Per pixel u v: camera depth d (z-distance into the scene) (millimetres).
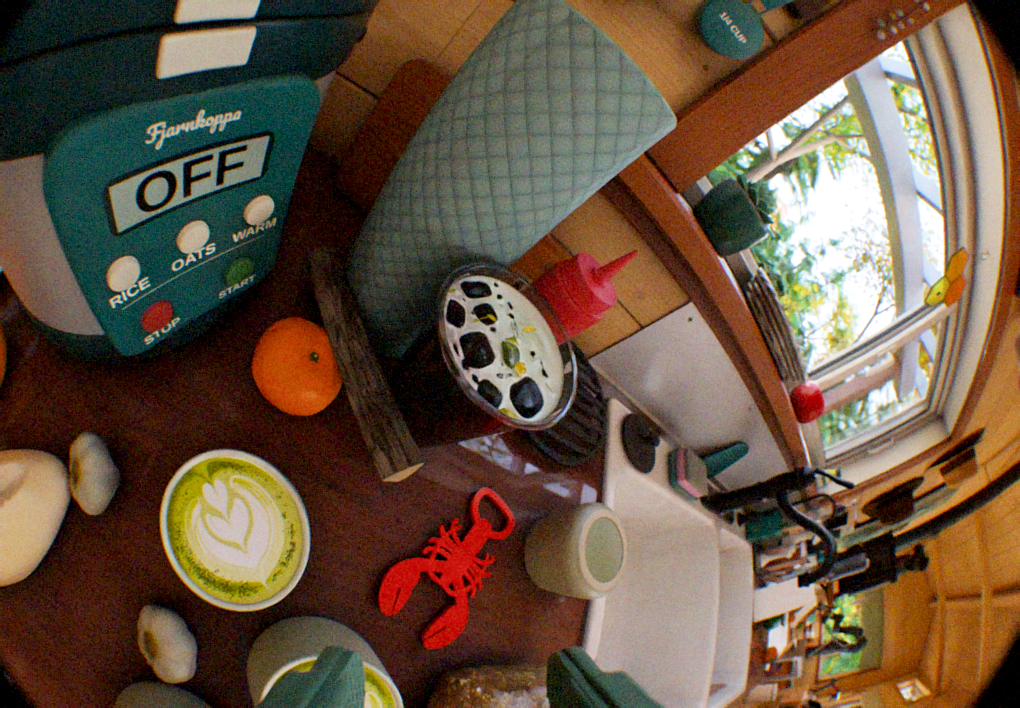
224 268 146
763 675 565
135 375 142
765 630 667
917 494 631
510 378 175
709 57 183
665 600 562
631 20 181
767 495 526
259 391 208
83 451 81
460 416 167
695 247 284
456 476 288
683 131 233
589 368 467
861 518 859
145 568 100
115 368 130
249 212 127
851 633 1001
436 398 169
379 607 194
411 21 213
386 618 193
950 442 346
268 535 127
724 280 299
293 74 86
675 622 510
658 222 278
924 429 458
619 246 359
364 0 84
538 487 341
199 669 89
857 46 88
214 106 67
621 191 297
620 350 473
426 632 196
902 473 541
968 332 220
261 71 73
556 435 366
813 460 721
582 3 180
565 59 104
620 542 288
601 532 277
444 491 274
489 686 166
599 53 98
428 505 259
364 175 312
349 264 245
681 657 443
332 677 53
